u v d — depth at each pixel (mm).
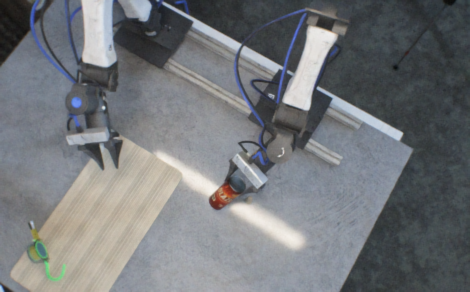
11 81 1223
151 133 1185
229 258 1102
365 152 1171
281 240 1113
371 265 1956
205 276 1091
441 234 1990
